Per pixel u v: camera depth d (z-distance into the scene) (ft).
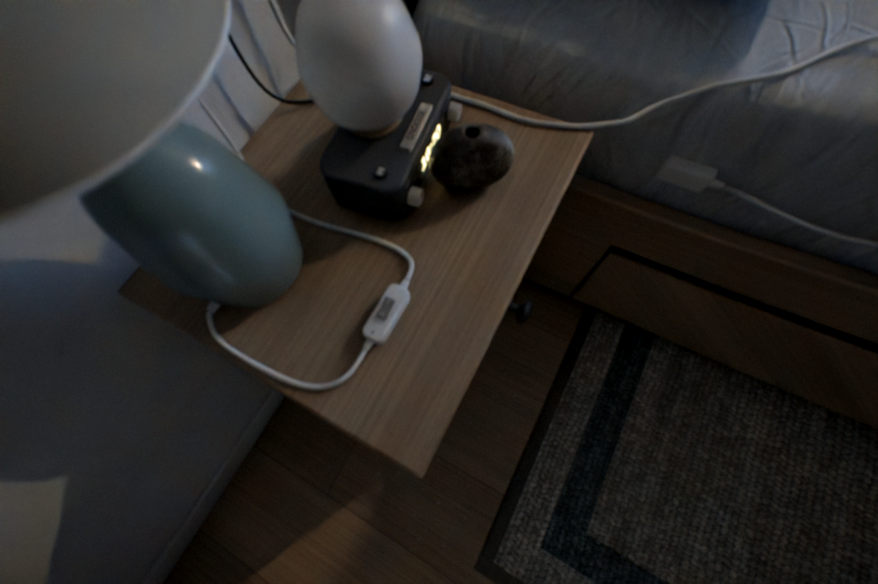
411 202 1.226
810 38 1.340
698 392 2.657
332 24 0.878
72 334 1.304
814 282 1.629
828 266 1.591
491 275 1.226
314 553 2.493
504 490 2.540
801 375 2.274
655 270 2.081
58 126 0.427
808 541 2.330
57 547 1.674
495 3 1.547
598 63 1.431
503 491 2.539
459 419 2.725
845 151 1.284
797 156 1.345
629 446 2.566
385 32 0.902
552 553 2.381
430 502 2.548
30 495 1.452
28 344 1.207
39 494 1.481
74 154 0.450
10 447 1.308
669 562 2.329
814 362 2.113
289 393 1.137
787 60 1.316
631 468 2.518
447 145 1.156
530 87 1.604
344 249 1.302
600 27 1.450
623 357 2.778
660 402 2.651
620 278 2.303
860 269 1.622
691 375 2.700
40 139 0.425
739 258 1.701
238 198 0.903
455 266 1.247
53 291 1.197
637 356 2.773
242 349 1.199
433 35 1.638
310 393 1.132
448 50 1.652
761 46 1.347
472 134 1.224
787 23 1.372
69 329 1.289
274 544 2.529
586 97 1.520
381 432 1.077
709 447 2.531
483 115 1.473
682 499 2.438
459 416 2.732
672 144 1.512
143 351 1.584
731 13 1.413
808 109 1.273
